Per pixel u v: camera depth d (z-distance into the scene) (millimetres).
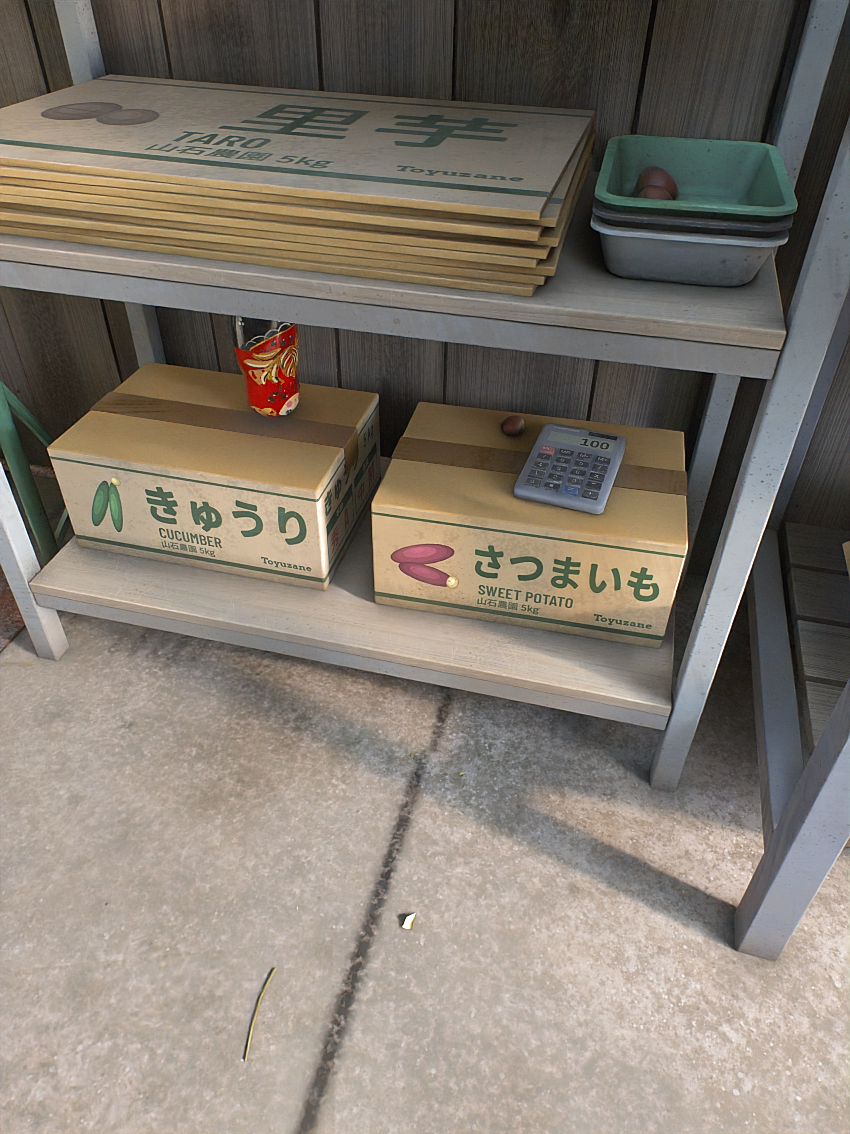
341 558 1065
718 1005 789
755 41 855
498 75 930
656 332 642
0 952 820
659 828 933
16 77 1068
